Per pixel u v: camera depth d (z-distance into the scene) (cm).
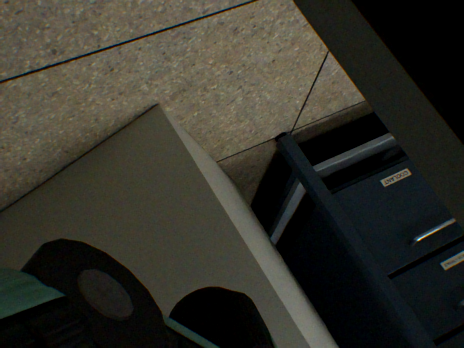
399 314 209.7
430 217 229.1
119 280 12.5
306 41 194.0
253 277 164.7
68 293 11.3
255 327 18.3
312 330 180.5
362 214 225.2
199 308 18.5
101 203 177.5
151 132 178.9
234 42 176.6
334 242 232.7
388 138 240.4
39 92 153.9
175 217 172.3
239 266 166.0
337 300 243.8
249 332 18.1
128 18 149.6
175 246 170.6
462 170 50.4
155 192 174.9
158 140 178.0
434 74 49.9
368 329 234.1
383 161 256.0
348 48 55.6
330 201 222.9
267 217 287.7
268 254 196.0
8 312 10.0
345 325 245.2
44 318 10.3
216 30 168.8
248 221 201.5
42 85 152.6
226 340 17.8
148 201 174.8
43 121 162.6
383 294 212.4
